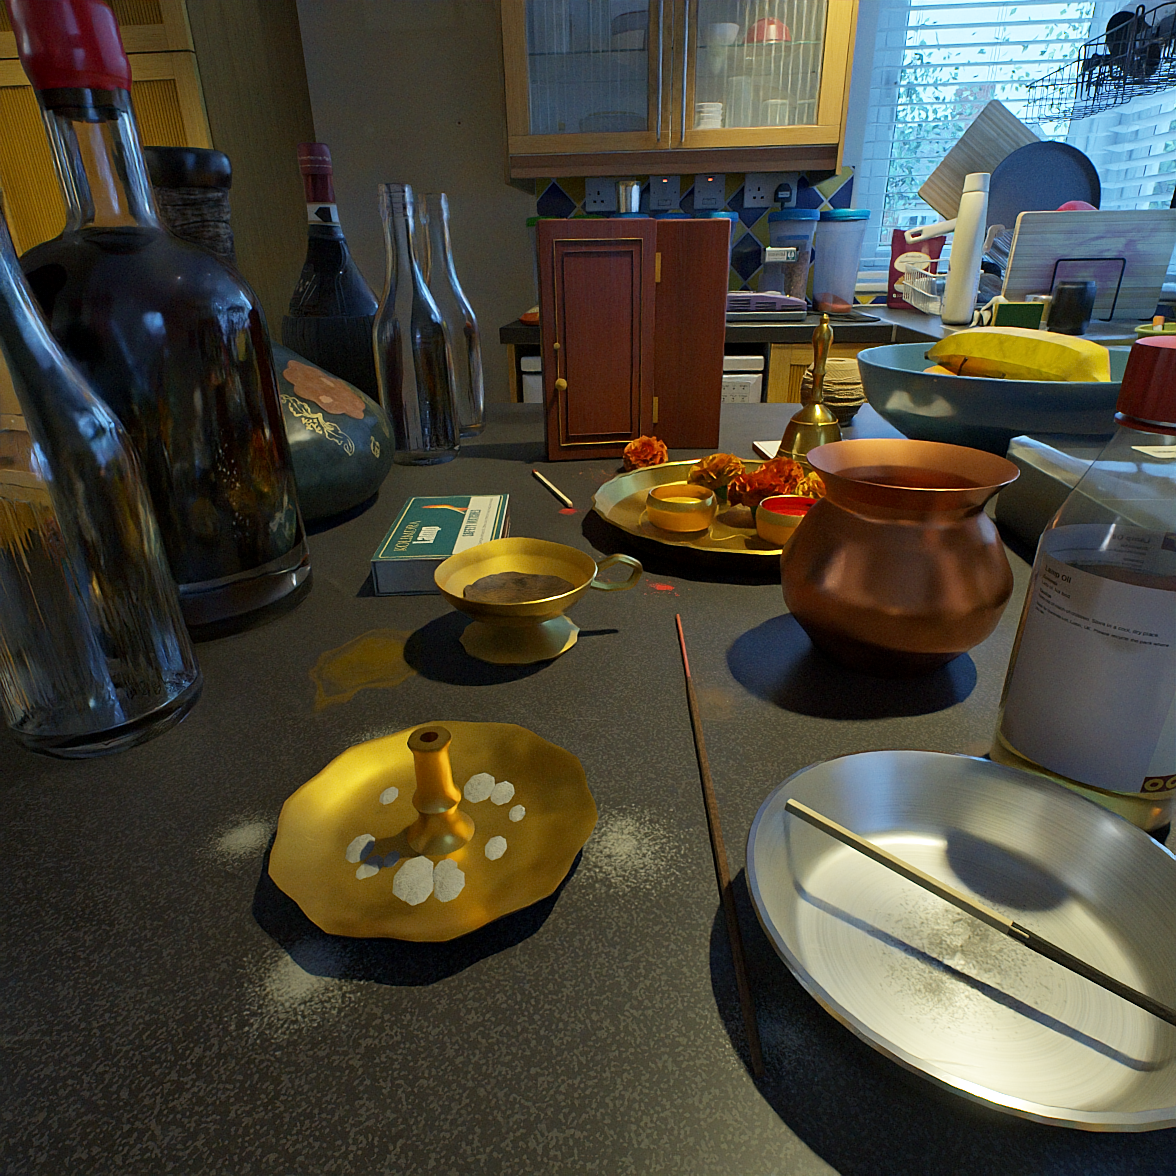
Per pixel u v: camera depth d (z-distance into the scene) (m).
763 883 0.183
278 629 0.356
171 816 0.237
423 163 2.249
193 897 0.207
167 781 0.253
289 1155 0.147
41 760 0.265
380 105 2.198
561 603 0.307
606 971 0.183
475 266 2.354
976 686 0.300
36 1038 0.170
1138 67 1.369
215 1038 0.169
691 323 0.624
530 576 0.355
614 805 0.239
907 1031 0.167
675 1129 0.150
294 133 2.120
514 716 0.286
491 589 0.347
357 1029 0.171
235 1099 0.157
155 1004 0.177
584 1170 0.144
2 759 0.266
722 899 0.203
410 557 0.384
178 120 1.724
